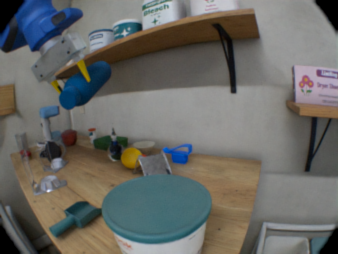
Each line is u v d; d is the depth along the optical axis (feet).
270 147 1.818
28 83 3.019
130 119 2.922
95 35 2.224
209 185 1.481
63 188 1.447
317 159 1.478
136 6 2.369
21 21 0.601
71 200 1.258
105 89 3.135
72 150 2.713
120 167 1.993
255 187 1.328
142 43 1.895
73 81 0.965
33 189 1.245
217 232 0.897
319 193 1.480
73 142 2.991
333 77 0.925
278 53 1.529
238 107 1.948
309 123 1.490
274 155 1.804
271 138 1.794
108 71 1.436
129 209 0.670
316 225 1.415
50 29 0.698
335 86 0.931
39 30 0.669
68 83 0.964
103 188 1.502
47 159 2.254
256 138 1.899
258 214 2.029
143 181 0.919
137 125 2.862
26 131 3.097
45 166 1.789
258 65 1.700
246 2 1.533
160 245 0.527
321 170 1.453
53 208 1.100
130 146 2.817
